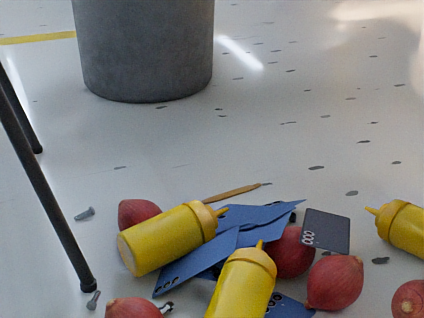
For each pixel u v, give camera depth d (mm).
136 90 1476
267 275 813
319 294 840
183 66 1480
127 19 1393
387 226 968
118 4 1380
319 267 850
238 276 798
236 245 916
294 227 921
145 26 1401
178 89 1499
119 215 978
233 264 817
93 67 1494
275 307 875
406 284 814
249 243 903
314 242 880
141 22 1396
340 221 973
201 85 1549
